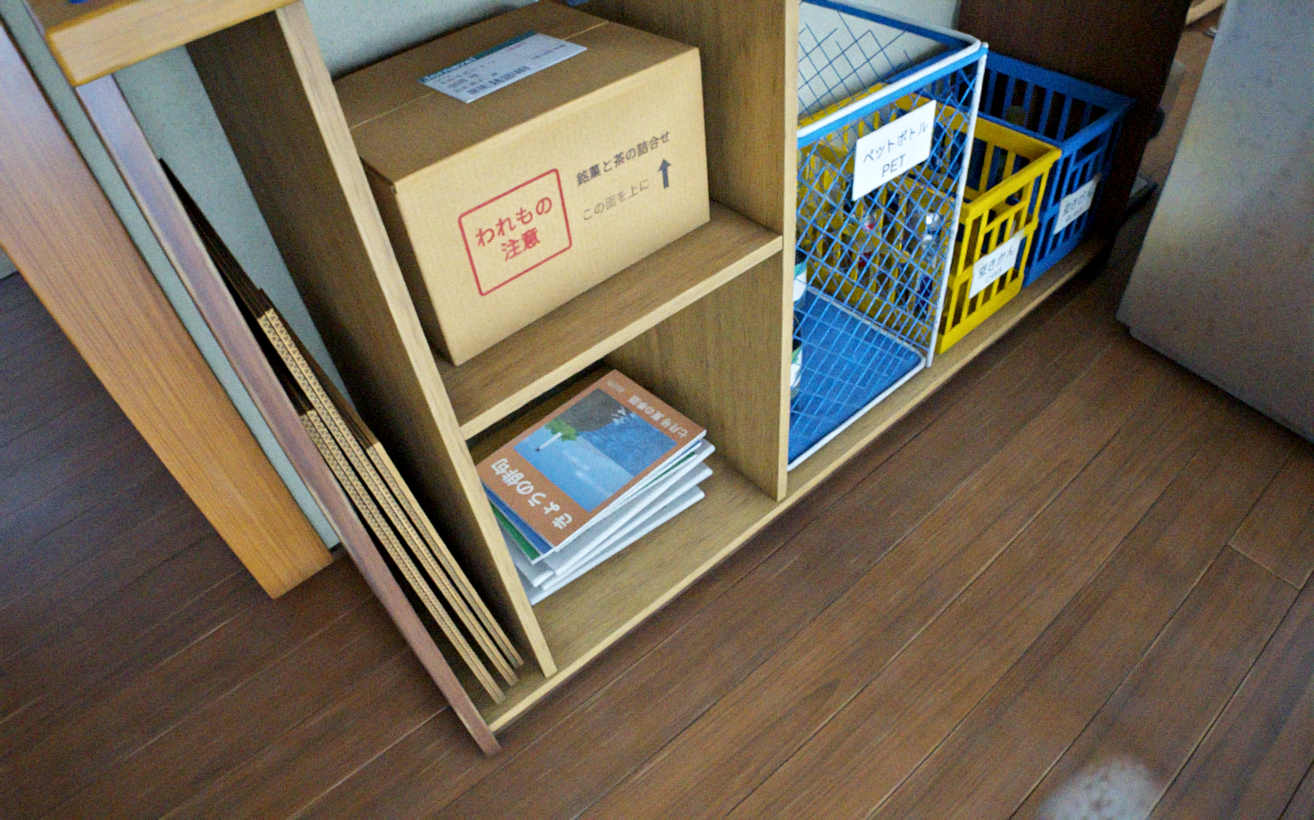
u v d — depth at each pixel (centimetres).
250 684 111.2
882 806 92.1
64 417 157.2
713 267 81.1
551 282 76.8
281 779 101.1
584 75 70.9
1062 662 101.6
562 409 121.8
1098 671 100.1
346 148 49.3
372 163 63.4
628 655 109.5
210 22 38.5
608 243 79.0
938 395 136.7
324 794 99.4
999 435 129.3
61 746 106.3
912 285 130.7
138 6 36.0
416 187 62.0
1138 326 136.4
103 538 133.1
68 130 72.6
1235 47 100.5
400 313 58.7
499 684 101.4
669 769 98.1
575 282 78.9
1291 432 122.9
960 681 101.7
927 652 105.1
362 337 74.8
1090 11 131.4
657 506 113.9
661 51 73.1
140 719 108.5
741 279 94.3
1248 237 112.0
